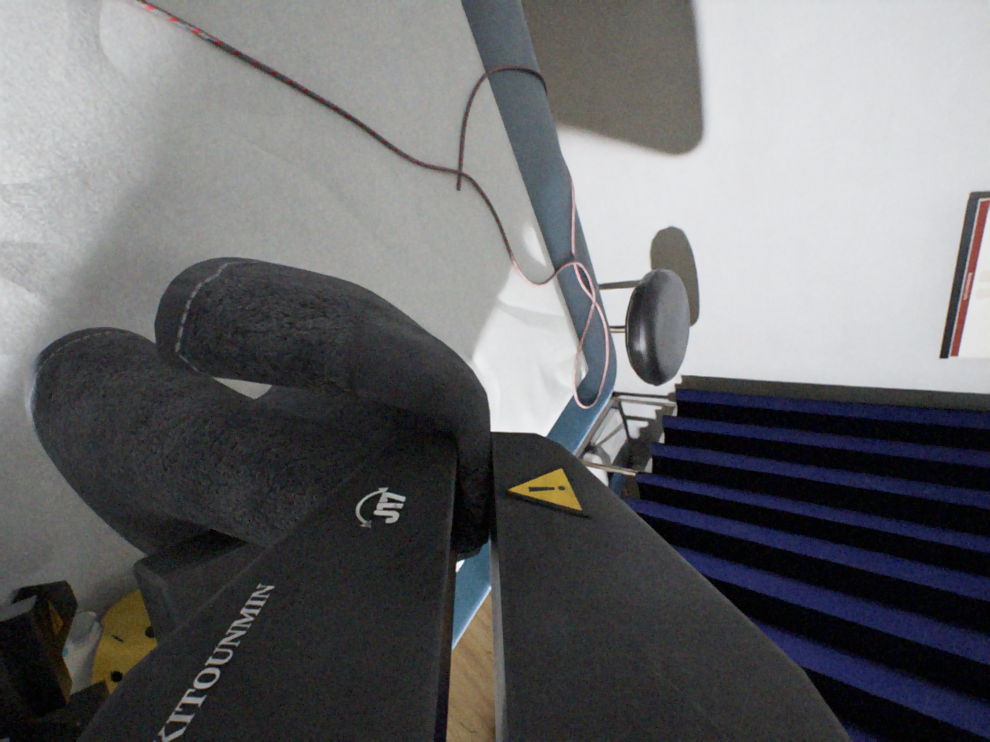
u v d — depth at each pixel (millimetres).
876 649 973
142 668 51
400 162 357
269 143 283
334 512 76
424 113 371
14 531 214
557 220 531
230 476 122
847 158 1103
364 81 328
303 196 302
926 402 1359
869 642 974
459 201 408
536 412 527
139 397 140
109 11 223
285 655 52
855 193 1137
